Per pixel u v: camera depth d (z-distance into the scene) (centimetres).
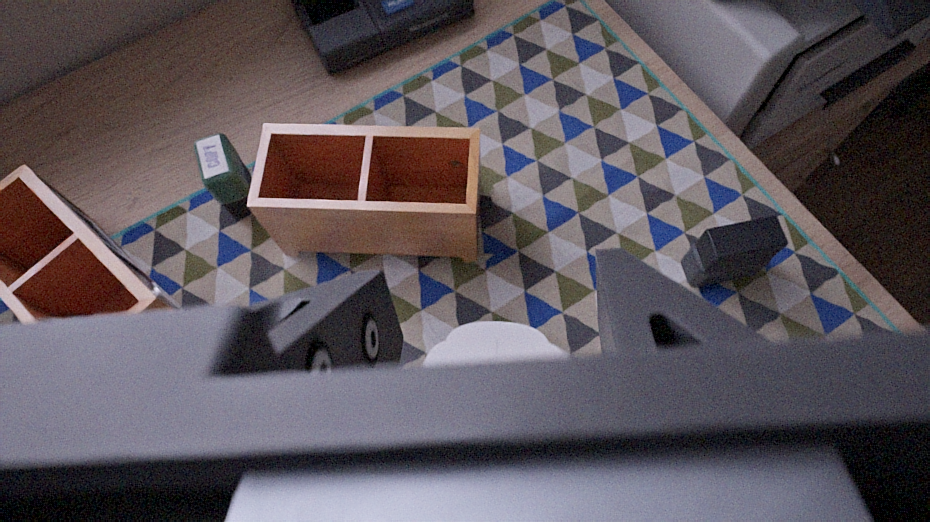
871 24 60.8
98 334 5.6
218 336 5.3
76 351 5.5
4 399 5.1
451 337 44.4
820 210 136.3
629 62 62.8
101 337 5.6
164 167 60.3
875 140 142.5
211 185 51.5
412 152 50.6
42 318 45.4
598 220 56.2
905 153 140.9
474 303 53.7
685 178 57.5
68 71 66.8
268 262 55.8
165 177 59.9
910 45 73.2
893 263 131.0
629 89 61.5
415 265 55.2
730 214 55.9
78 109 63.4
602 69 62.6
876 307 52.1
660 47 68.8
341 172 54.4
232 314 5.5
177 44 66.1
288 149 51.2
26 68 64.0
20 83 64.9
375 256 55.7
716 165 57.9
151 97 63.6
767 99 76.4
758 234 47.3
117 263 45.3
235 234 57.1
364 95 62.7
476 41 64.6
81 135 62.1
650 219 56.0
